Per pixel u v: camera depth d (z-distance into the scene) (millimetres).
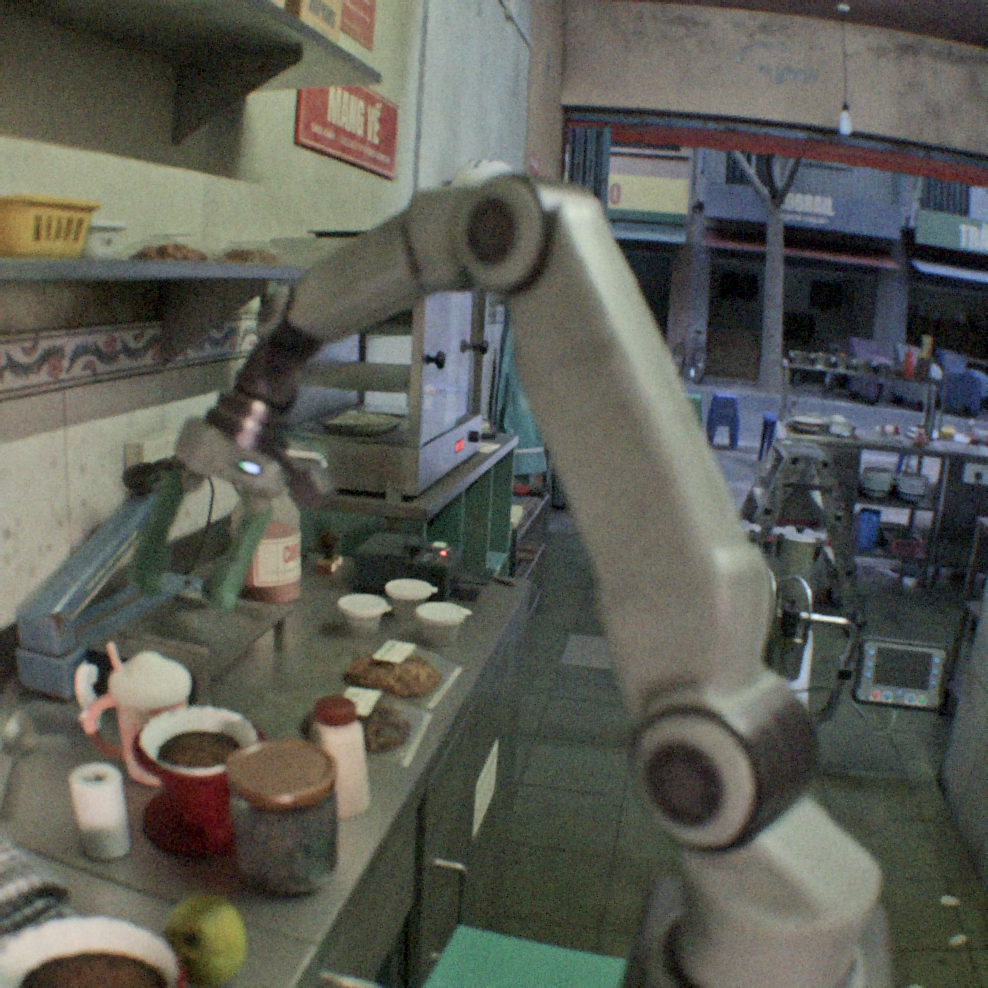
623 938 1776
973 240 13482
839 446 4290
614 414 430
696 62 4664
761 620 420
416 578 1374
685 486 412
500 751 1395
